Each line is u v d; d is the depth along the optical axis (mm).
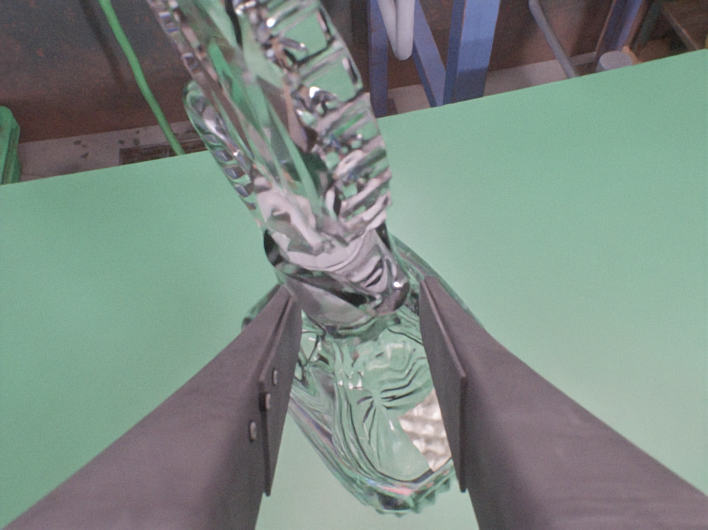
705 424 464
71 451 478
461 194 601
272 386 111
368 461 175
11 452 481
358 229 80
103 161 1921
